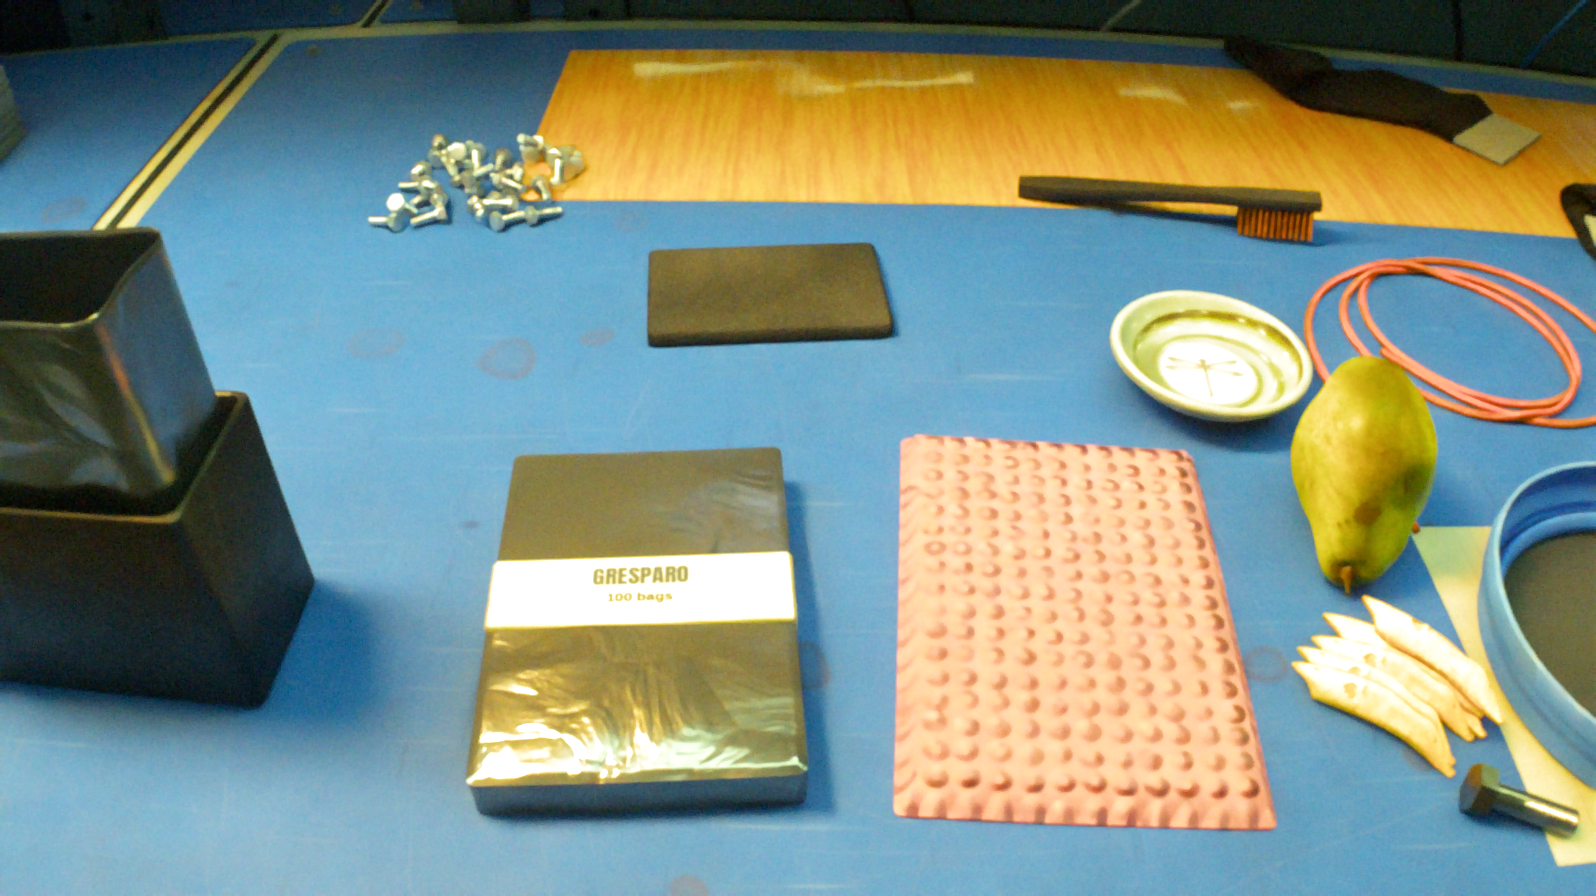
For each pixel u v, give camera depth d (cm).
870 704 42.0
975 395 55.2
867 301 59.5
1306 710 41.6
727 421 53.6
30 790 38.0
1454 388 55.8
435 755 40.0
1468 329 60.2
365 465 51.2
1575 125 81.8
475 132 75.4
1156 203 69.1
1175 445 52.7
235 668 39.5
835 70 82.7
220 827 37.4
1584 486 47.5
